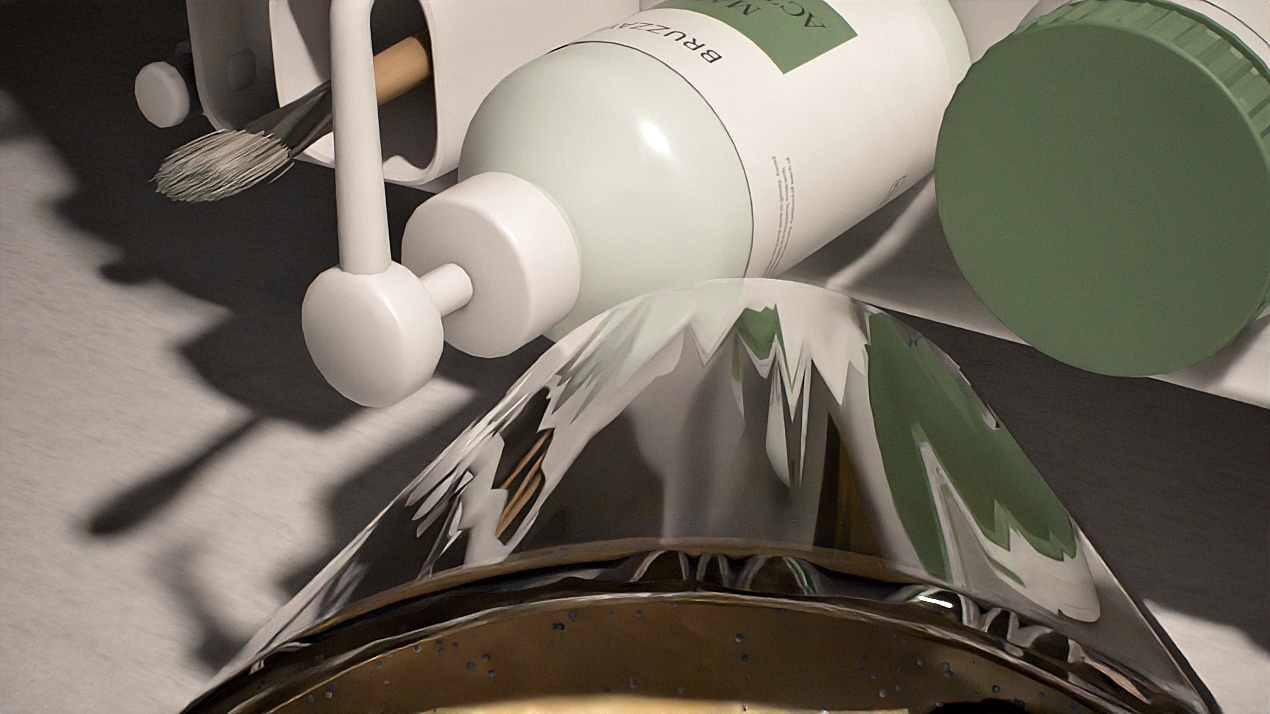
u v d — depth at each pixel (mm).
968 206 415
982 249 417
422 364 387
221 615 570
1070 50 386
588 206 418
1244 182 374
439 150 514
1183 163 381
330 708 97
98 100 991
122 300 769
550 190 419
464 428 666
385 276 384
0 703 533
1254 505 601
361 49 366
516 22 524
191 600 577
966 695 92
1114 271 400
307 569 590
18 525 618
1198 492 610
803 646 95
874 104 472
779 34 458
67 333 744
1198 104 374
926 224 542
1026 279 413
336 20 363
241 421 676
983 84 401
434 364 390
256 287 775
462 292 408
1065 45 386
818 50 462
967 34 511
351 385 392
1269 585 561
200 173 441
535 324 411
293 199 857
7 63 1057
